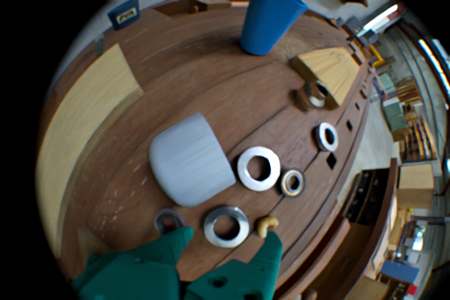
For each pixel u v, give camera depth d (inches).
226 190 4.49
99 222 2.29
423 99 89.12
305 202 5.62
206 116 4.44
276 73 5.79
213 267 3.98
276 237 3.04
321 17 17.53
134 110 3.36
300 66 5.96
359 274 21.09
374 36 21.90
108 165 2.83
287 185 5.00
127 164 3.22
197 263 3.78
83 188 2.03
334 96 6.12
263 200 4.93
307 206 5.65
